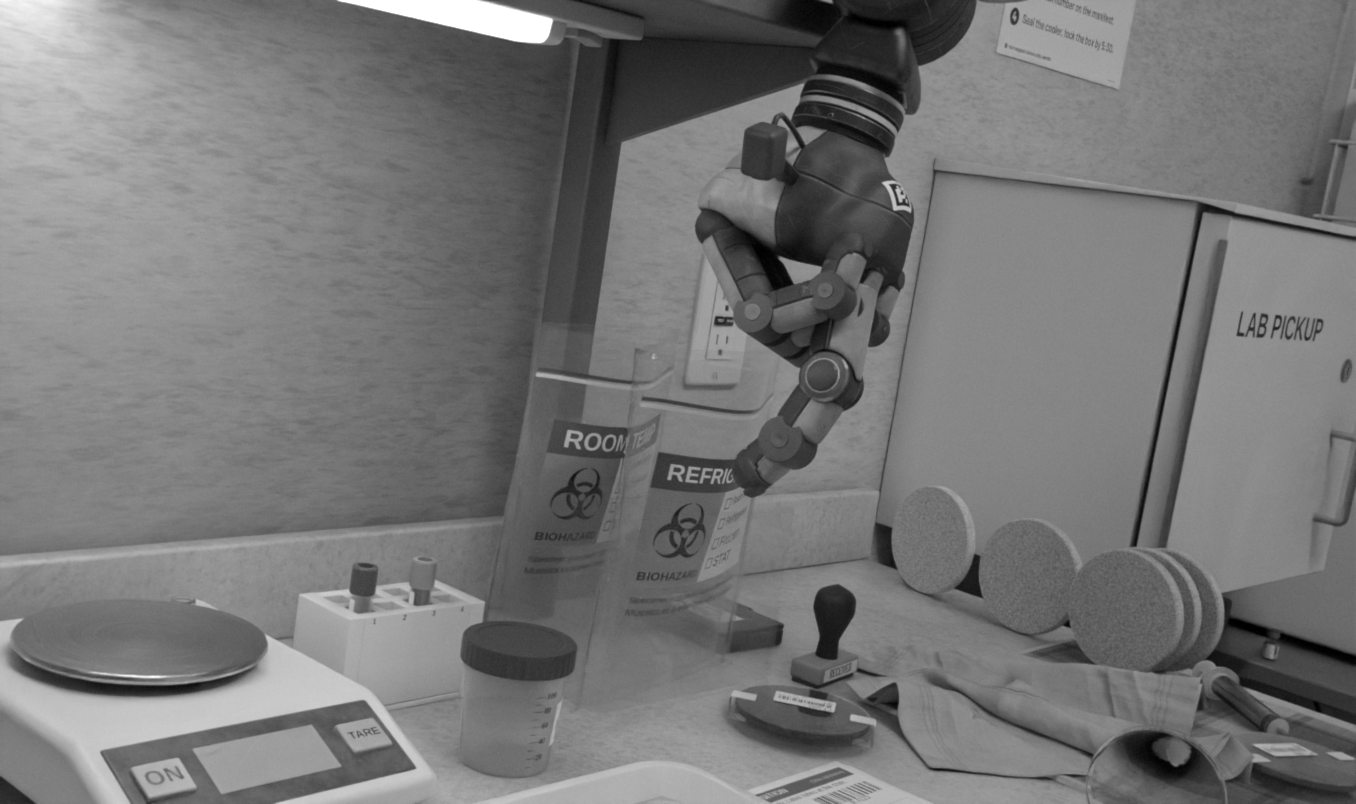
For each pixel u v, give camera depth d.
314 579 1.037
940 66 1.480
